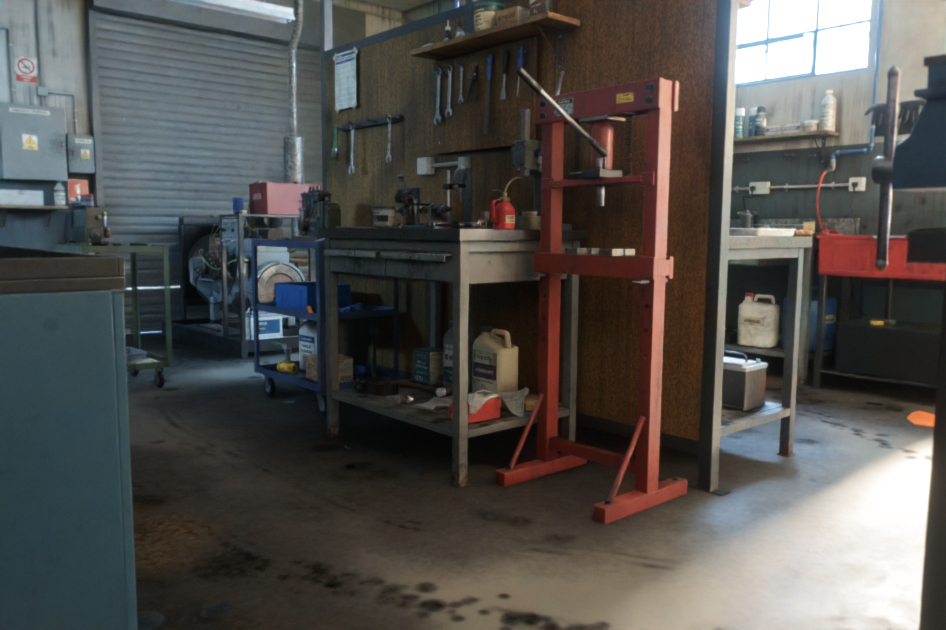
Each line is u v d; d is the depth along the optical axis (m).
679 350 2.732
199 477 2.798
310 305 3.909
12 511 1.110
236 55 7.038
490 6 3.148
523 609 1.841
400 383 3.440
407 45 3.799
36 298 1.106
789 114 5.135
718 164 2.569
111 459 1.193
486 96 3.301
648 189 2.427
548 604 1.866
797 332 3.077
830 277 5.003
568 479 2.809
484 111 3.356
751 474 2.884
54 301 1.122
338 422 3.377
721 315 2.624
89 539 1.182
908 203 4.623
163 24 6.598
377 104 4.024
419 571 2.041
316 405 3.958
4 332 1.084
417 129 3.783
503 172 3.347
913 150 0.917
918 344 4.103
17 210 6.027
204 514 2.436
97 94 6.249
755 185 5.299
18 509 1.115
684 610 1.842
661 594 1.922
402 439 3.328
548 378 2.815
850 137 4.850
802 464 3.014
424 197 3.777
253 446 3.203
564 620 1.790
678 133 2.677
